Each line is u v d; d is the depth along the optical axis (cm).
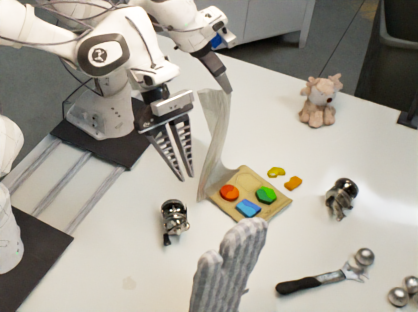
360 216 171.8
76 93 330.5
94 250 166.3
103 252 165.7
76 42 142.9
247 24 331.3
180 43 148.1
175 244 166.8
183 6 140.6
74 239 169.4
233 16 324.8
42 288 157.8
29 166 189.0
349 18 376.7
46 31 141.7
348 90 323.7
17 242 160.4
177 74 128.6
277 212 171.4
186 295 154.7
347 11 382.9
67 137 197.4
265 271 159.2
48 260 161.2
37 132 307.7
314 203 176.0
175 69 128.5
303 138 196.7
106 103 190.6
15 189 183.7
